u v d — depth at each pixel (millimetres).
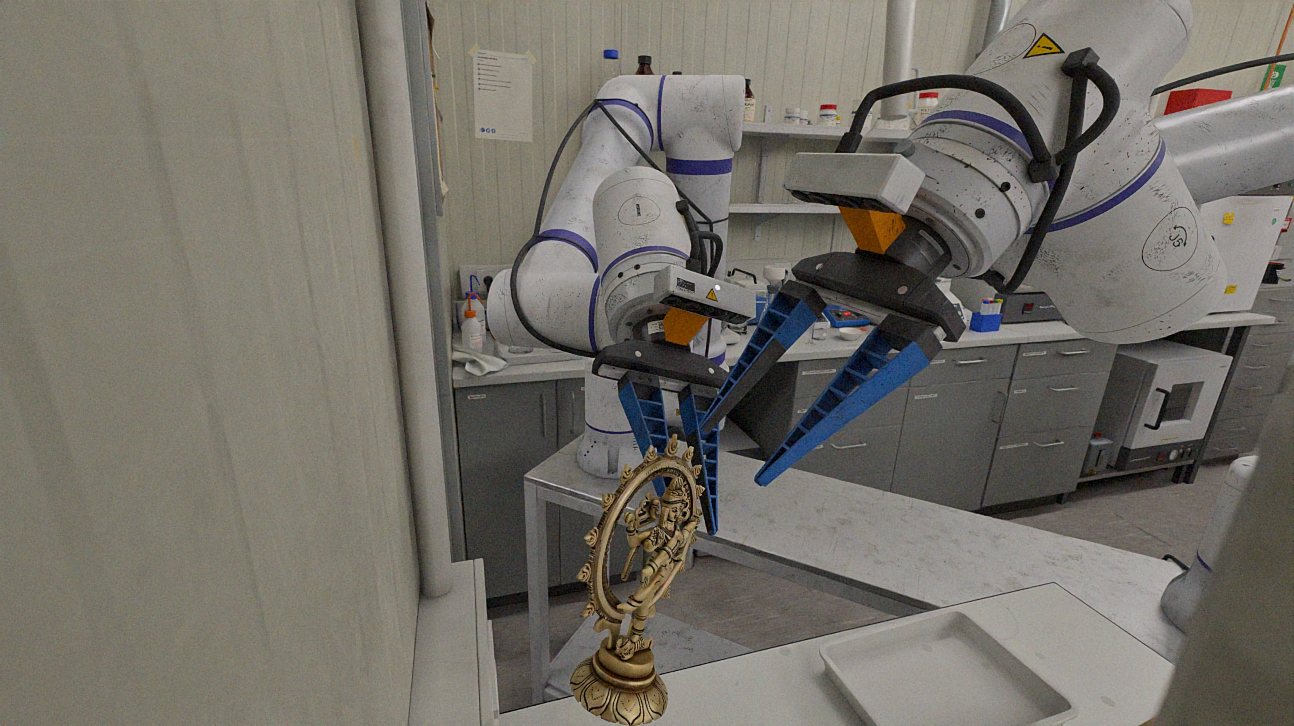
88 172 86
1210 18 2967
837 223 2690
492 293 695
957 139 352
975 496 2473
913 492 2354
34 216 74
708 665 636
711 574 2201
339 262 252
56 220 78
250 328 143
